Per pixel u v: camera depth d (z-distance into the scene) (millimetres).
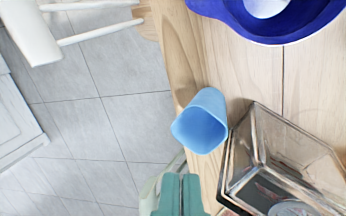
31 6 343
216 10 159
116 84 1293
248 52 273
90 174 1867
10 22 312
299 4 219
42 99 1582
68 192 2158
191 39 288
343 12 224
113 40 1154
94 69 1291
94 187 1951
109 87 1322
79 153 1767
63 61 1339
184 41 292
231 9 229
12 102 1557
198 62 300
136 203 1858
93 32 450
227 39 273
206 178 407
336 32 234
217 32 273
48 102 1580
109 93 1346
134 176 1680
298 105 285
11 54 1456
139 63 1172
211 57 291
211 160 381
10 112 1540
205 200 438
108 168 1739
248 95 301
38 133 1732
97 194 1995
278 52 262
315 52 249
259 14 246
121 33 1119
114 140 1548
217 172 390
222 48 281
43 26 359
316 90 269
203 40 284
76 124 1597
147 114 1330
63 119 1618
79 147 1726
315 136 298
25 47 326
